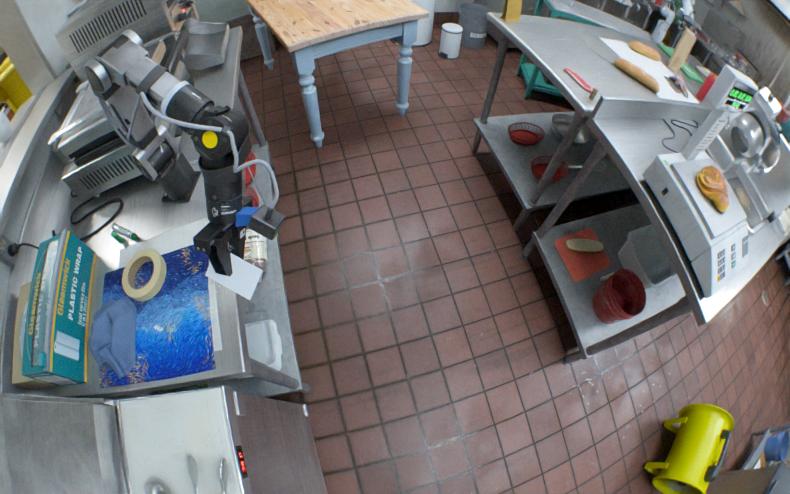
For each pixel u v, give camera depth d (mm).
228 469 450
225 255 479
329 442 1279
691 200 573
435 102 2156
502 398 1336
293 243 1690
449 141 1983
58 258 507
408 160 1914
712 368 1261
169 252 646
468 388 1364
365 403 1351
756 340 1271
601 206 1771
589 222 1463
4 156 537
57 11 626
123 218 695
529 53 1018
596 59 1028
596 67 994
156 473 435
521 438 1251
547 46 1034
